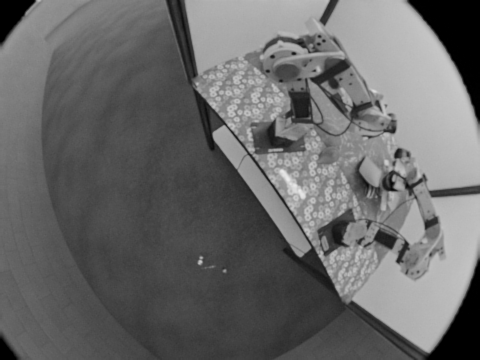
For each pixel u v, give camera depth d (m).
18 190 0.832
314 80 0.191
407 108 0.350
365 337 0.706
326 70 0.161
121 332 1.221
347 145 0.534
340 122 0.542
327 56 0.136
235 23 0.364
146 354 1.199
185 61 0.421
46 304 0.588
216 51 0.477
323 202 0.521
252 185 1.196
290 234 1.169
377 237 0.289
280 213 1.181
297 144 0.525
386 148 0.536
